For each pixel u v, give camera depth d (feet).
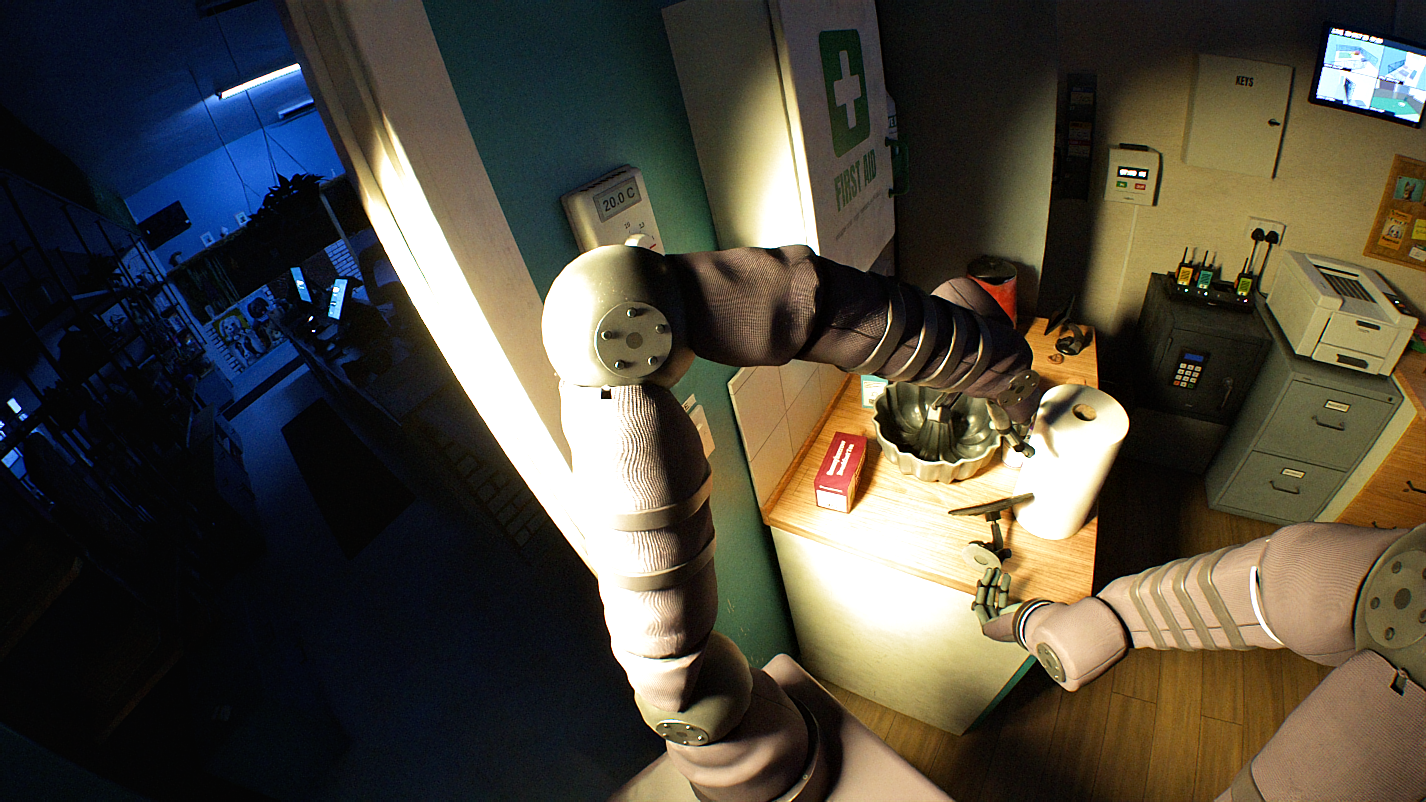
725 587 2.775
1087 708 3.439
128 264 13.039
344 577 7.005
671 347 0.849
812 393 3.192
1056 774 3.092
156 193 13.664
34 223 4.686
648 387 0.861
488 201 1.118
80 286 6.624
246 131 16.026
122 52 4.731
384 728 4.712
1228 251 4.203
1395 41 1.506
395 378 5.507
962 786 3.310
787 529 2.882
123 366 13.773
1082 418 2.039
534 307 1.310
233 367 18.563
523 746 4.443
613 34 1.343
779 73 1.437
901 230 4.195
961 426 3.041
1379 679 0.235
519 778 4.142
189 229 15.430
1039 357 3.419
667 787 1.527
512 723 4.683
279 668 4.371
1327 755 0.256
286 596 6.823
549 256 1.370
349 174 1.009
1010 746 3.446
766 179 1.724
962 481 2.735
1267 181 3.455
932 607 2.542
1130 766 2.861
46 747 1.399
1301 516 3.587
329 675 5.414
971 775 3.362
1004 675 2.584
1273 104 2.837
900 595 2.650
